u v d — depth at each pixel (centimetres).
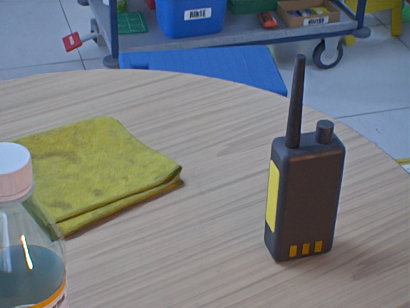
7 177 47.1
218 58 224.2
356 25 309.1
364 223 78.3
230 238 76.2
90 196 79.3
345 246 75.5
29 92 97.5
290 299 69.8
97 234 76.3
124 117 93.2
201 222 78.0
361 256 74.4
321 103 301.8
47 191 79.8
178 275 71.9
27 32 345.4
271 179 70.1
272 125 92.4
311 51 335.9
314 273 72.5
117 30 281.9
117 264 73.0
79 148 85.8
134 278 71.5
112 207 78.4
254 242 75.8
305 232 71.9
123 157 84.8
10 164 47.7
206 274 72.1
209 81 100.4
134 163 84.0
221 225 77.7
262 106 95.8
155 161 83.8
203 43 294.6
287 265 73.3
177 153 87.5
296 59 63.3
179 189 82.3
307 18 305.5
